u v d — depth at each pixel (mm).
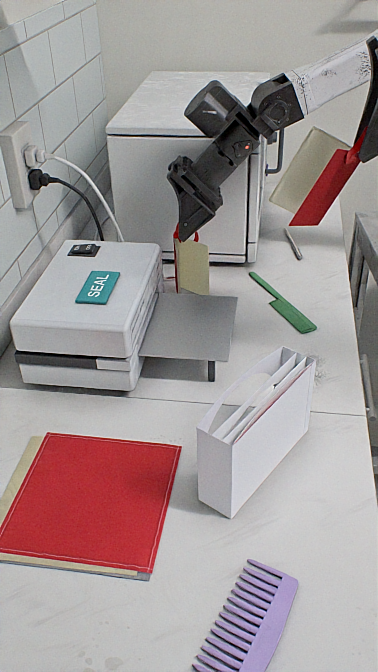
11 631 598
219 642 579
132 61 1398
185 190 967
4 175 949
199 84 1250
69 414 849
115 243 997
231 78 1284
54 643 588
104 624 602
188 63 1383
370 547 664
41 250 1116
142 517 700
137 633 593
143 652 578
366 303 1681
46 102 1096
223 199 1088
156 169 1074
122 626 599
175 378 906
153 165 1070
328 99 912
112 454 781
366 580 632
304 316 1022
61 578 644
